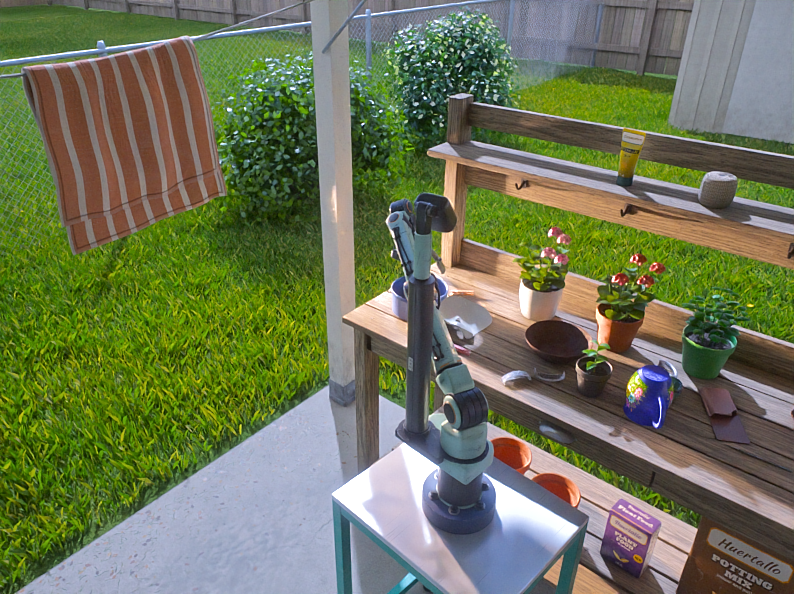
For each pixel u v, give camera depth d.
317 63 2.168
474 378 1.627
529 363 1.682
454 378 1.316
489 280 2.091
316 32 2.118
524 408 1.547
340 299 2.578
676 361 1.690
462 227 2.144
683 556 1.853
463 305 1.866
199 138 1.473
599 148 1.718
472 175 2.028
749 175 1.500
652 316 1.798
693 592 1.704
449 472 1.347
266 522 2.283
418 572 1.335
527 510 1.453
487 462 1.356
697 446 1.403
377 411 2.107
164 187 1.446
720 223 1.444
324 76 2.169
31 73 1.171
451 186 2.040
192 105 1.430
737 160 1.505
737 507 1.266
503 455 2.121
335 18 2.077
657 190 1.595
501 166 1.774
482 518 1.387
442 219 1.175
